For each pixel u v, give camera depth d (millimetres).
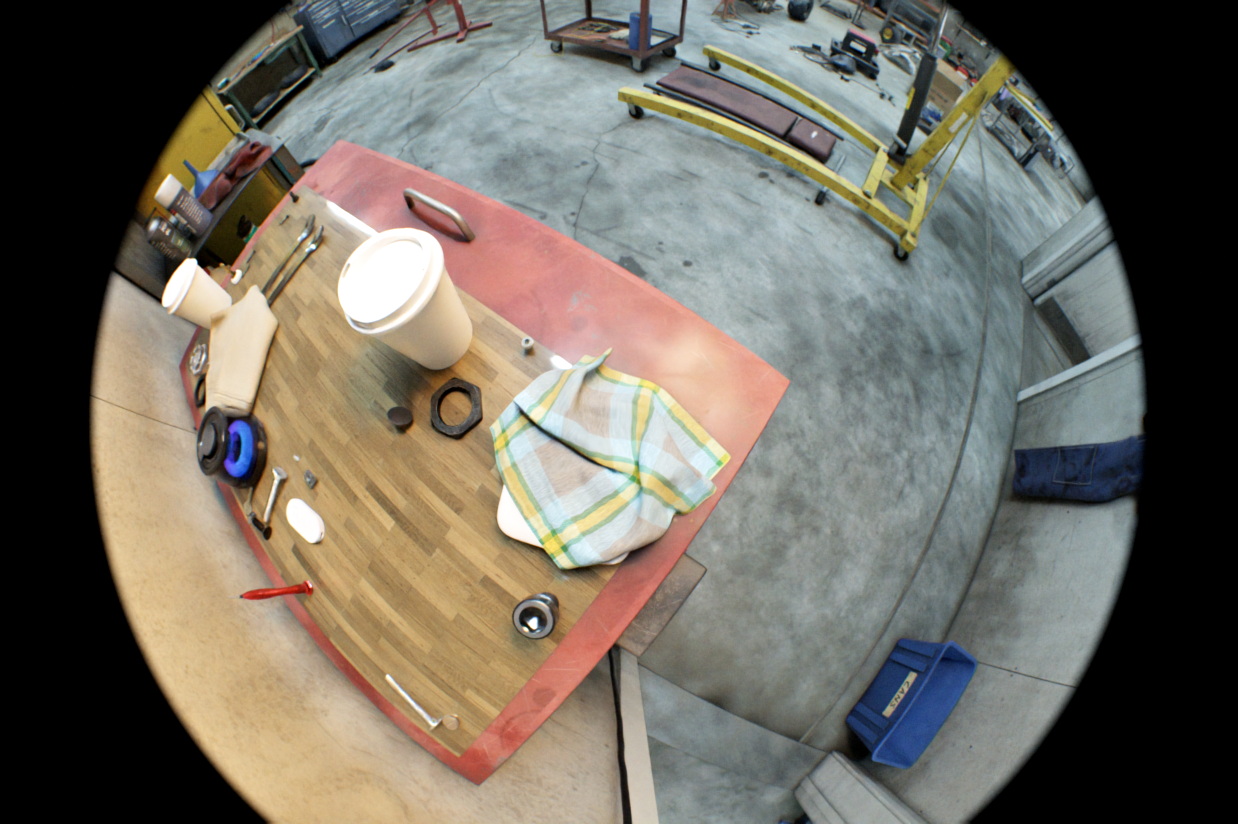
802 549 1163
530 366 353
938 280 1397
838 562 1150
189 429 335
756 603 1129
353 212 405
